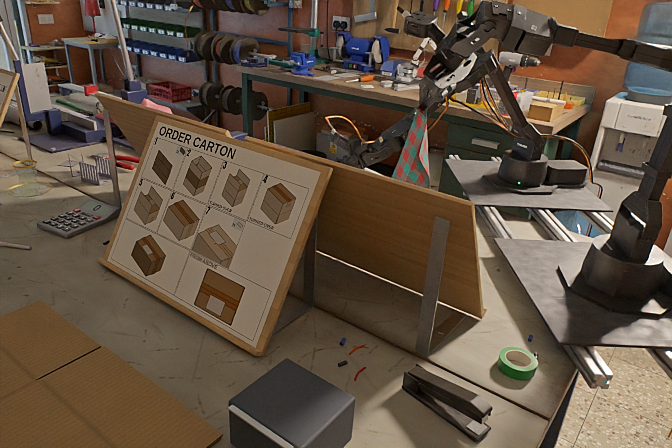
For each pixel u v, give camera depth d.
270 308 0.833
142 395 0.736
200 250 0.932
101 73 5.578
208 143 0.971
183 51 4.423
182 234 0.962
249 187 0.901
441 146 3.420
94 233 1.187
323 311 0.958
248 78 3.393
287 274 0.829
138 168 1.060
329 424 0.623
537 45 0.811
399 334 0.908
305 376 0.691
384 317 0.951
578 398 1.955
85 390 0.739
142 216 1.026
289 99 4.040
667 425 1.855
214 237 0.921
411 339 0.897
